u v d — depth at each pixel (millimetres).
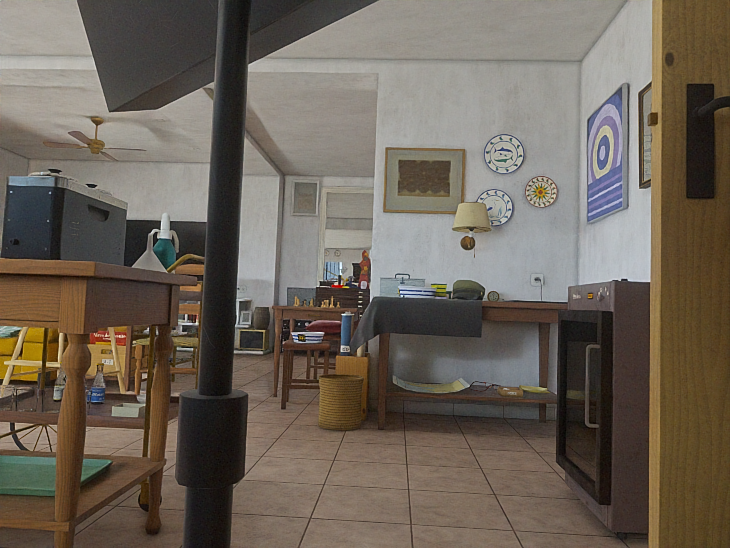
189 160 7735
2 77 4155
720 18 831
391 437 2956
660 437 801
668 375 805
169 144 6969
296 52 3768
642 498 1706
